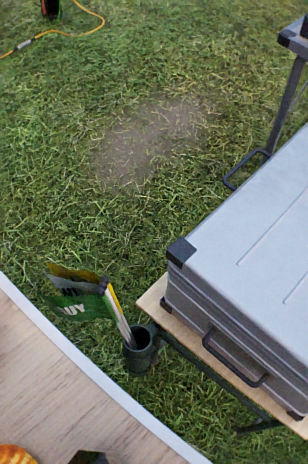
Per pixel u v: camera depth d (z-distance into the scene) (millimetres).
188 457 325
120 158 1430
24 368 363
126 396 353
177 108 1560
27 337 379
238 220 552
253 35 1849
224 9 1962
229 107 1566
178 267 534
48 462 319
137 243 1268
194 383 1047
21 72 1670
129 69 1678
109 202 1334
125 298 1179
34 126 1503
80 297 574
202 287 525
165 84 1625
